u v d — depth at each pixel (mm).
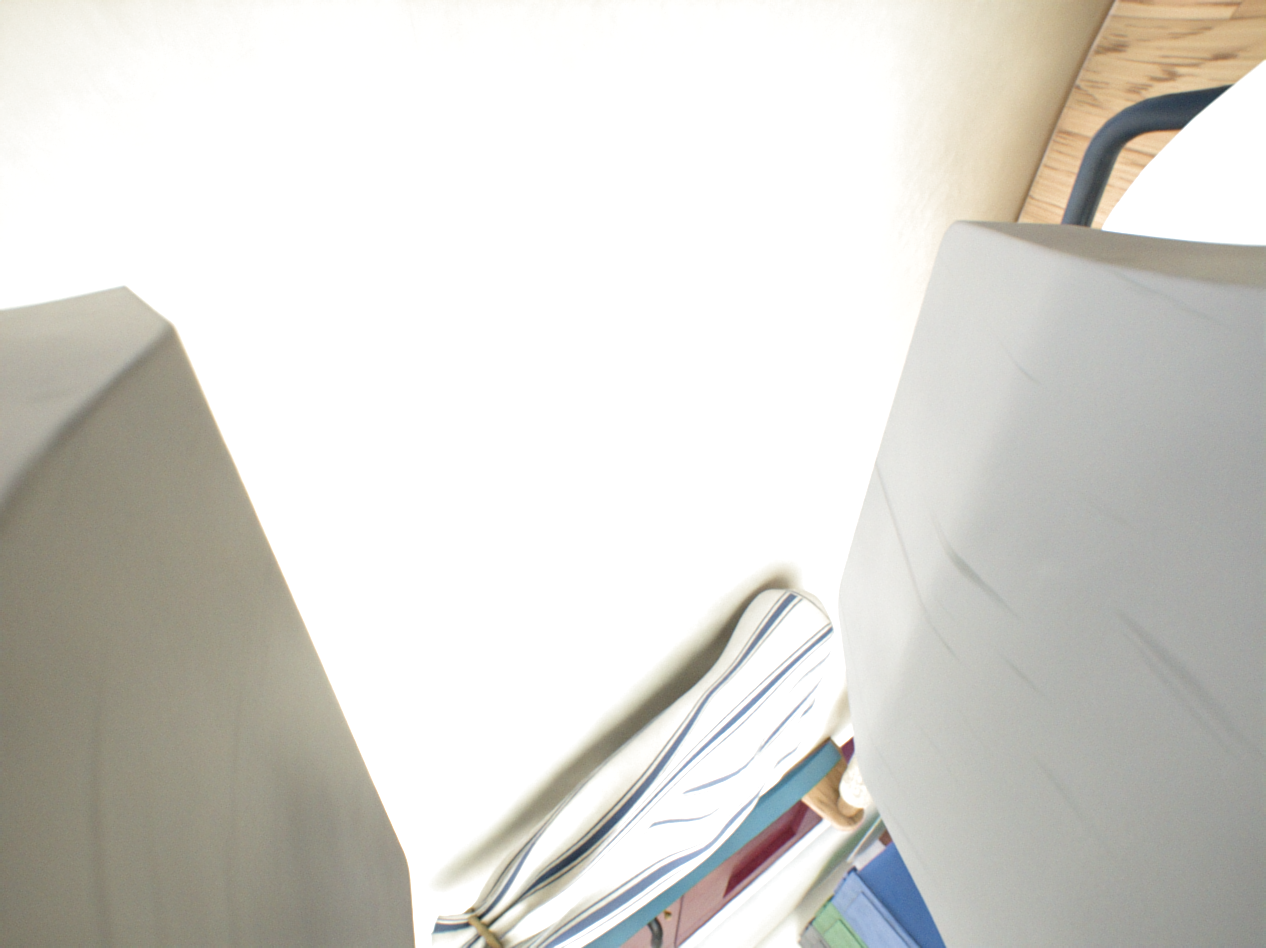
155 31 128
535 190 191
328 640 249
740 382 307
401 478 224
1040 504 56
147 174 138
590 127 190
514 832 467
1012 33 274
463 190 179
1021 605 60
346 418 199
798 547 468
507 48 165
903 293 346
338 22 142
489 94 169
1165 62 292
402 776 336
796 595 436
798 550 472
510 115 175
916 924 1788
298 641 54
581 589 332
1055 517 55
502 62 166
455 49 158
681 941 1588
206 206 148
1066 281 50
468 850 438
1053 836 61
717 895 1490
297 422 191
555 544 297
